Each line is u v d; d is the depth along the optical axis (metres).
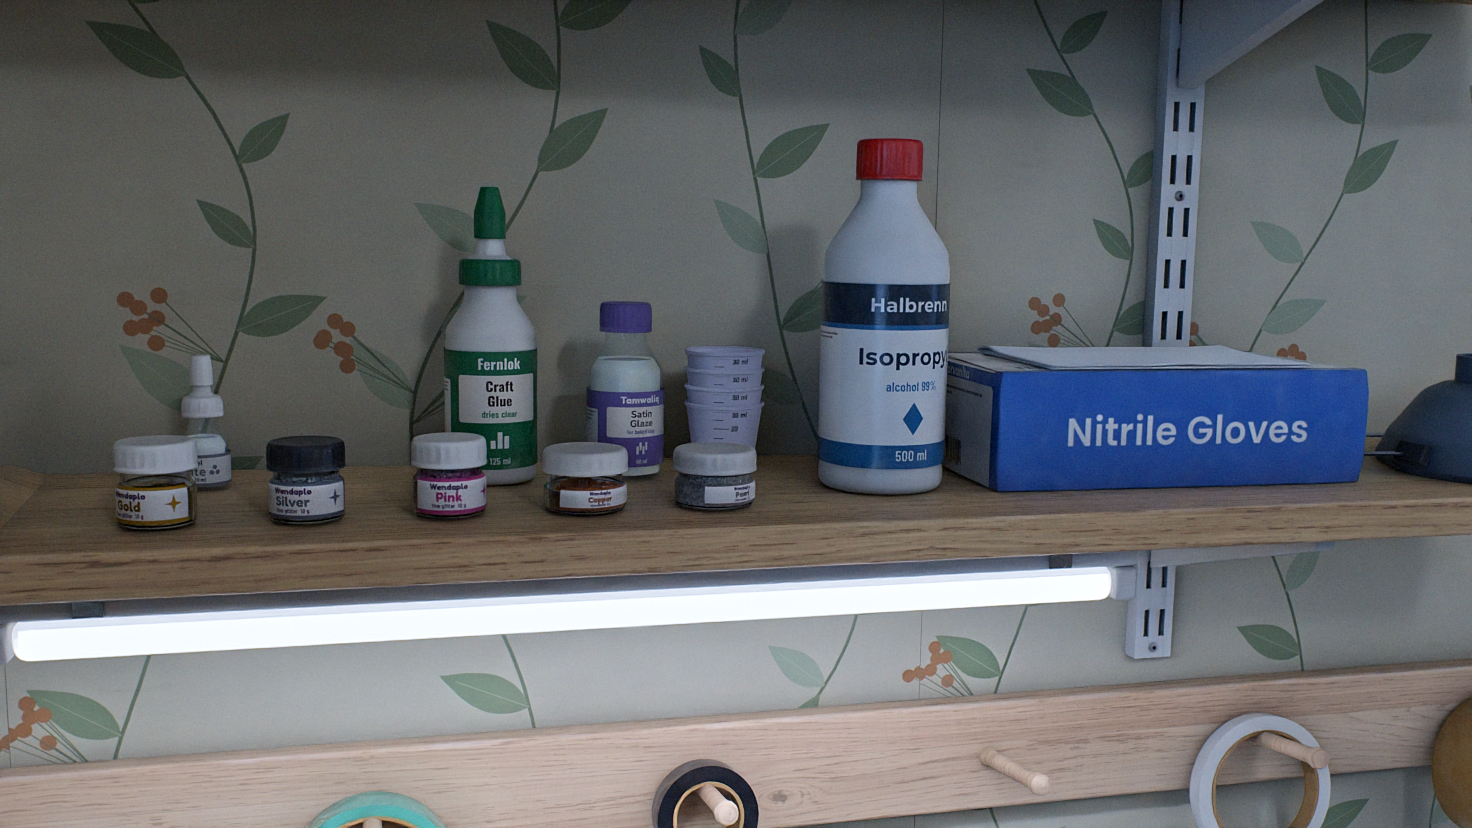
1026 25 0.831
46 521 0.607
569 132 0.773
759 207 0.806
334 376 0.759
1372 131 0.901
